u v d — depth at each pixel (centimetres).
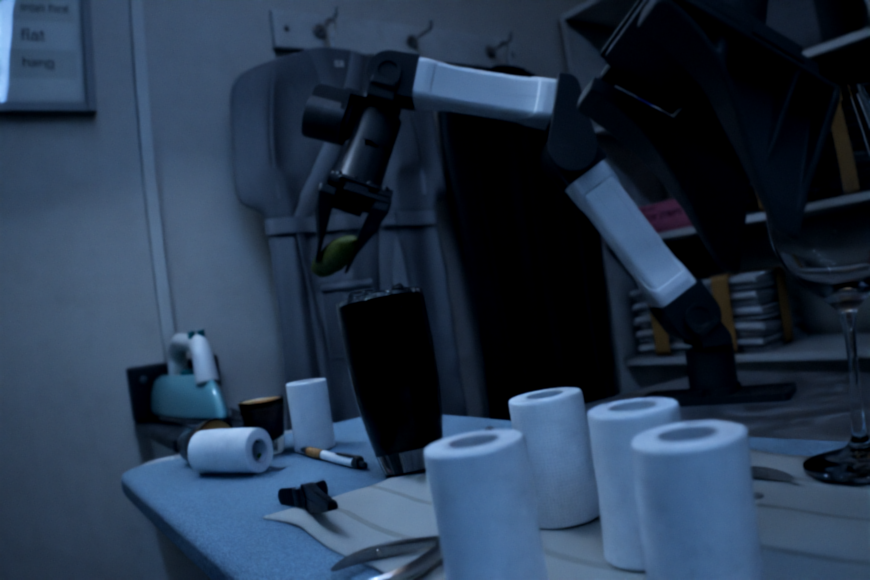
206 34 136.1
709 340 82.5
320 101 86.8
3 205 110.9
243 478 62.8
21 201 112.8
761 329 159.3
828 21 142.1
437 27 171.8
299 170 136.2
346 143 141.7
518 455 27.9
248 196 128.9
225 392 130.5
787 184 29.3
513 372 159.9
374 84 84.9
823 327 173.9
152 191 125.1
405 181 149.7
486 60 177.7
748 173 29.3
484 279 158.8
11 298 110.2
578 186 84.6
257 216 138.5
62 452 112.0
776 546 30.0
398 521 43.5
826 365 174.0
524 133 171.3
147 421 117.8
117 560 114.8
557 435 37.7
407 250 146.8
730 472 23.0
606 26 203.0
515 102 85.9
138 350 121.9
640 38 32.3
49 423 111.4
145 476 68.8
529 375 164.7
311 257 135.4
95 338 117.7
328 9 153.7
